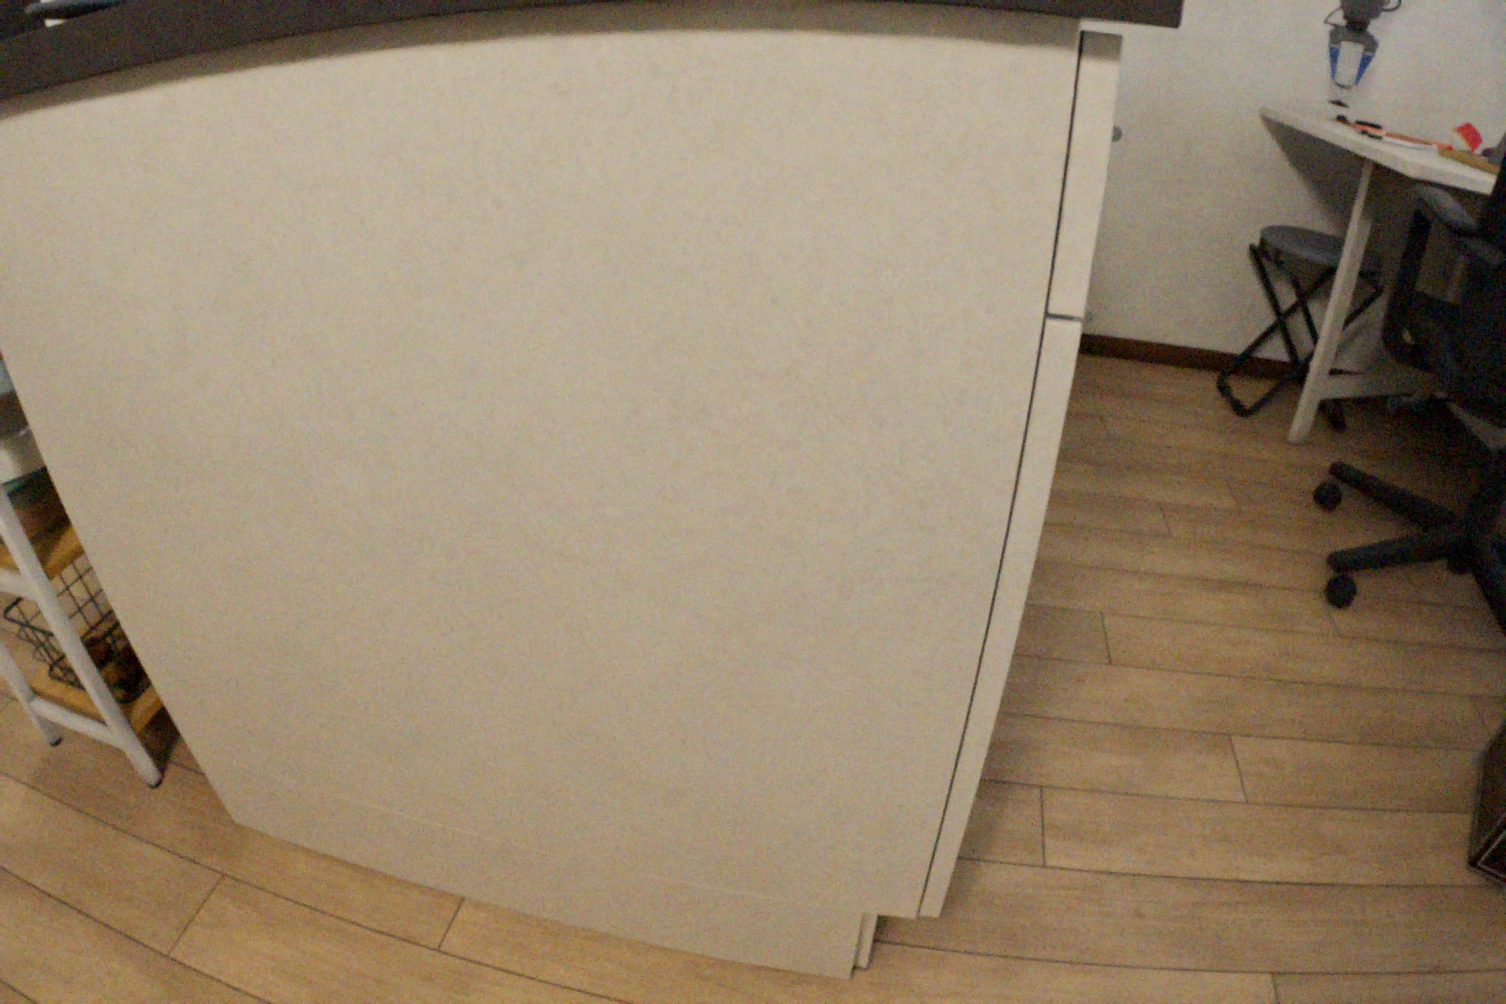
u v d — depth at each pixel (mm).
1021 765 1053
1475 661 1175
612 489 518
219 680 745
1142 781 1021
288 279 480
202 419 560
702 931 797
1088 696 1156
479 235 443
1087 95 349
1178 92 1824
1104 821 971
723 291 436
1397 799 957
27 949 727
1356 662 1192
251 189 450
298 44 396
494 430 512
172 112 430
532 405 496
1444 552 1272
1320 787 989
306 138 427
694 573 541
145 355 539
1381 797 964
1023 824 973
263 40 398
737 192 406
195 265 488
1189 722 1105
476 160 419
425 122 412
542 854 775
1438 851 878
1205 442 1816
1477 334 968
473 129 410
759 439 479
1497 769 899
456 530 563
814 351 444
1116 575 1396
